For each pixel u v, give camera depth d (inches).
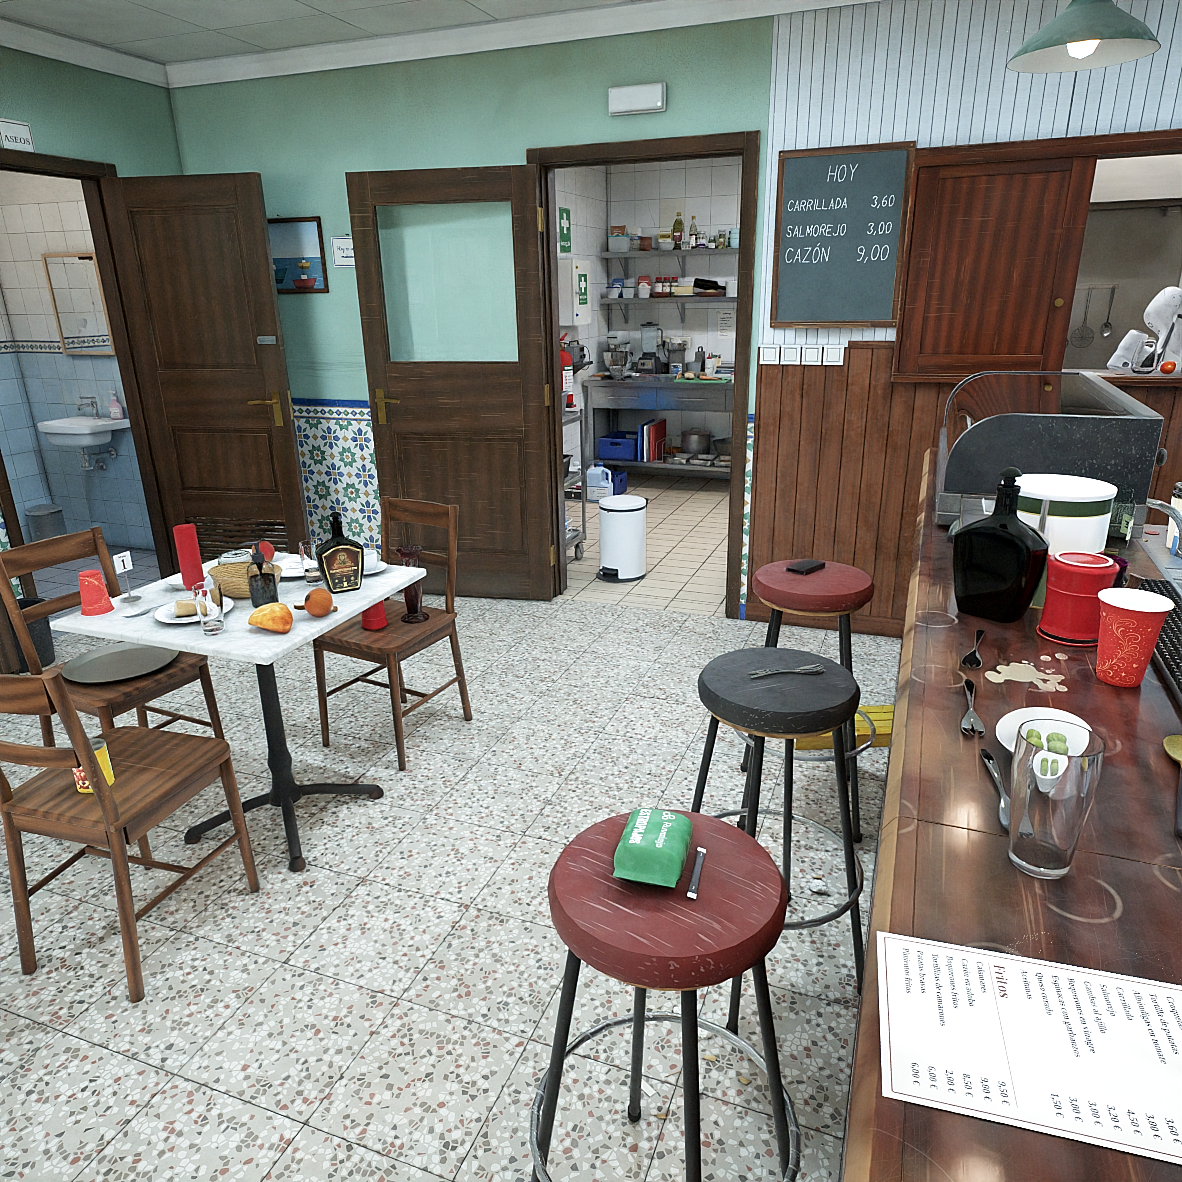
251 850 90.55
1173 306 150.50
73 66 153.46
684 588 181.61
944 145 128.54
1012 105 124.10
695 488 270.75
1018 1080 21.69
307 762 117.06
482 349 165.80
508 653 150.77
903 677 44.71
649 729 124.11
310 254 172.39
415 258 164.76
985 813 32.55
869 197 133.81
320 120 162.74
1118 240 225.90
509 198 150.84
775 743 119.75
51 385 209.60
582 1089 68.80
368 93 157.71
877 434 144.87
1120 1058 22.28
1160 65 117.02
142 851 94.82
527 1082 69.49
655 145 142.37
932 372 137.74
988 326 133.13
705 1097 67.97
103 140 160.09
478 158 154.23
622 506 181.14
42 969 82.21
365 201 155.55
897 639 153.84
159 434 174.02
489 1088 69.05
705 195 258.45
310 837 101.00
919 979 24.82
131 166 165.96
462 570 176.48
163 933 86.40
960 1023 23.35
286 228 172.45
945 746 37.26
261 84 164.71
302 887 92.58
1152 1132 20.37
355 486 186.93
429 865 95.69
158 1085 69.96
